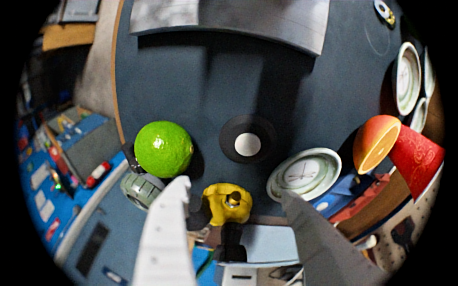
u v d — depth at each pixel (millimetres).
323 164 120
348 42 60
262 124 112
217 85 104
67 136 648
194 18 63
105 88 1053
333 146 117
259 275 418
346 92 85
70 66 835
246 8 57
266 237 218
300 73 88
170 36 82
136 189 113
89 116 1066
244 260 84
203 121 124
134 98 118
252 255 177
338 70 77
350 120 98
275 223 242
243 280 288
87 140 850
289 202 52
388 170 122
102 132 1087
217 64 94
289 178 138
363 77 71
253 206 197
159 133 88
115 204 922
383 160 113
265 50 83
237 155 133
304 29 58
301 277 182
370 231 116
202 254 797
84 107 1270
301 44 64
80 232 407
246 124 113
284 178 138
